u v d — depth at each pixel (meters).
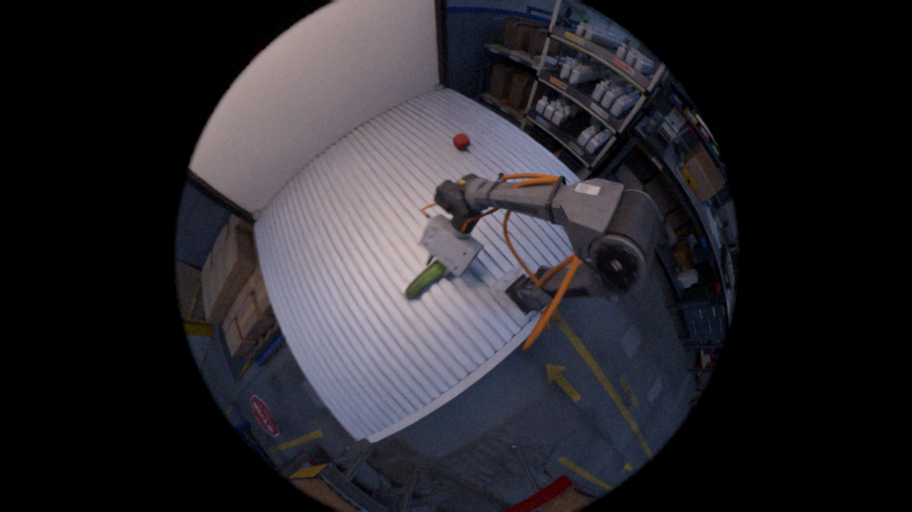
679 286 1.109
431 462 0.953
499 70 1.430
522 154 0.695
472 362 0.496
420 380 0.479
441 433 1.049
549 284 0.322
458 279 0.559
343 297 0.552
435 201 0.429
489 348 0.506
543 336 1.257
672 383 0.969
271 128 0.416
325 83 0.446
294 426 0.933
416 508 0.700
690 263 1.012
